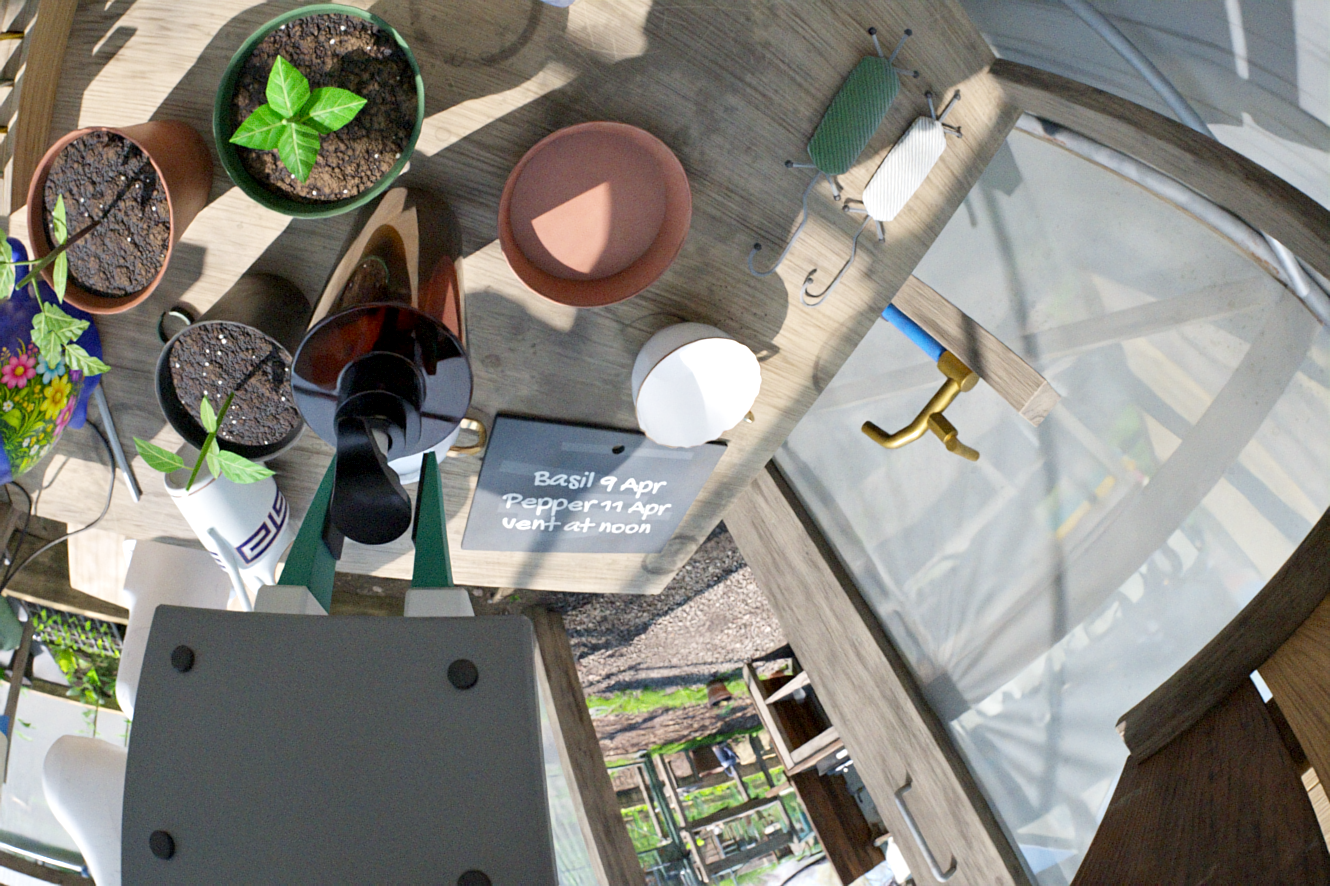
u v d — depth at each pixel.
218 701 0.075
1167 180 0.469
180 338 0.193
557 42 0.234
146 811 0.055
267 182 0.170
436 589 0.125
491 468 0.418
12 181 0.109
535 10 0.218
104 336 0.221
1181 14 0.213
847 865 2.328
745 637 2.866
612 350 0.392
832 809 2.621
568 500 0.475
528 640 0.102
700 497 0.551
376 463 0.121
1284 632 0.135
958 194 0.392
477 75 0.233
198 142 0.181
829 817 2.564
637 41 0.247
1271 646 0.140
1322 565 0.124
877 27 0.272
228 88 0.134
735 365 0.399
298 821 0.067
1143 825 0.117
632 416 0.443
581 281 0.342
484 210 0.289
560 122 0.268
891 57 0.282
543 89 0.251
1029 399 0.456
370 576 1.531
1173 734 0.174
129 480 0.285
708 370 0.417
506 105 0.250
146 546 0.455
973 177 0.383
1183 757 0.142
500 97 0.246
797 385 0.487
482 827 0.076
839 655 0.945
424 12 0.198
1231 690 0.153
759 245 0.358
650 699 3.030
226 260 0.239
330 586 0.134
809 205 0.360
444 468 0.410
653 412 0.405
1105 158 0.551
